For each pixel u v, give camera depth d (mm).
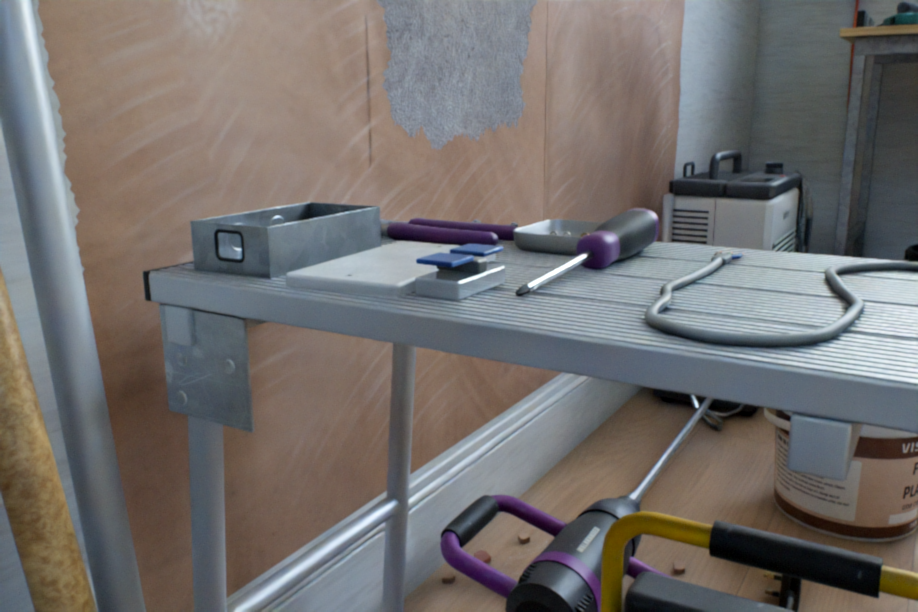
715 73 2096
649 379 393
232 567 788
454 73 1027
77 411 477
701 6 1921
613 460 1438
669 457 1311
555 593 896
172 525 718
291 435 840
